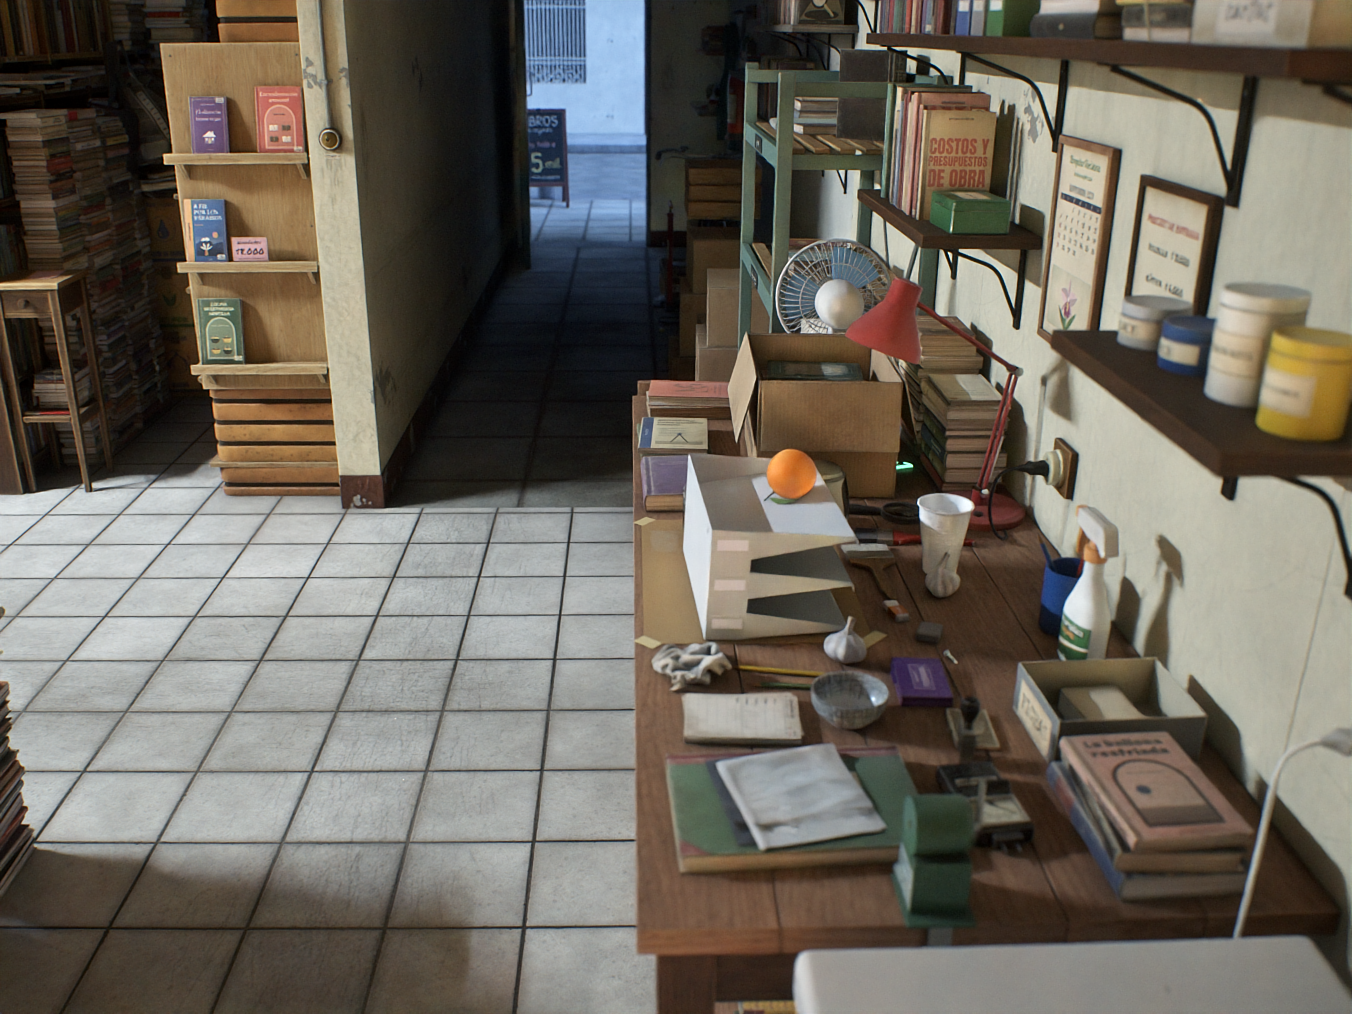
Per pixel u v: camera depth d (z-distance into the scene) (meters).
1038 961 1.147
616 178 14.480
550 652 3.545
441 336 5.998
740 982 1.389
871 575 2.087
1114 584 1.932
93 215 4.932
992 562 2.141
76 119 4.769
